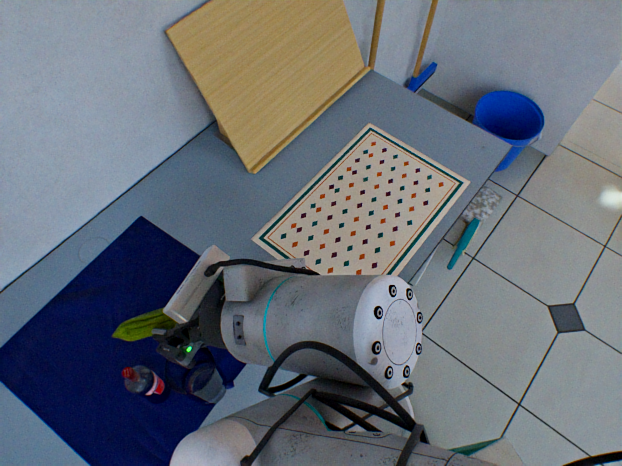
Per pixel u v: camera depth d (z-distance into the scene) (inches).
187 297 18.45
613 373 61.83
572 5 61.70
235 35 34.37
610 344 63.86
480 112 77.39
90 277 33.69
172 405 29.27
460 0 71.55
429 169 39.34
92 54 28.32
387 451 10.19
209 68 33.55
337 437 11.11
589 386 60.91
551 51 67.85
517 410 59.23
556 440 57.49
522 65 72.37
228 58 34.43
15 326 31.76
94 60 28.66
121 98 32.05
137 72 31.87
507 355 62.85
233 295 17.73
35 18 24.42
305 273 18.06
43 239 33.71
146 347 31.14
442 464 9.46
